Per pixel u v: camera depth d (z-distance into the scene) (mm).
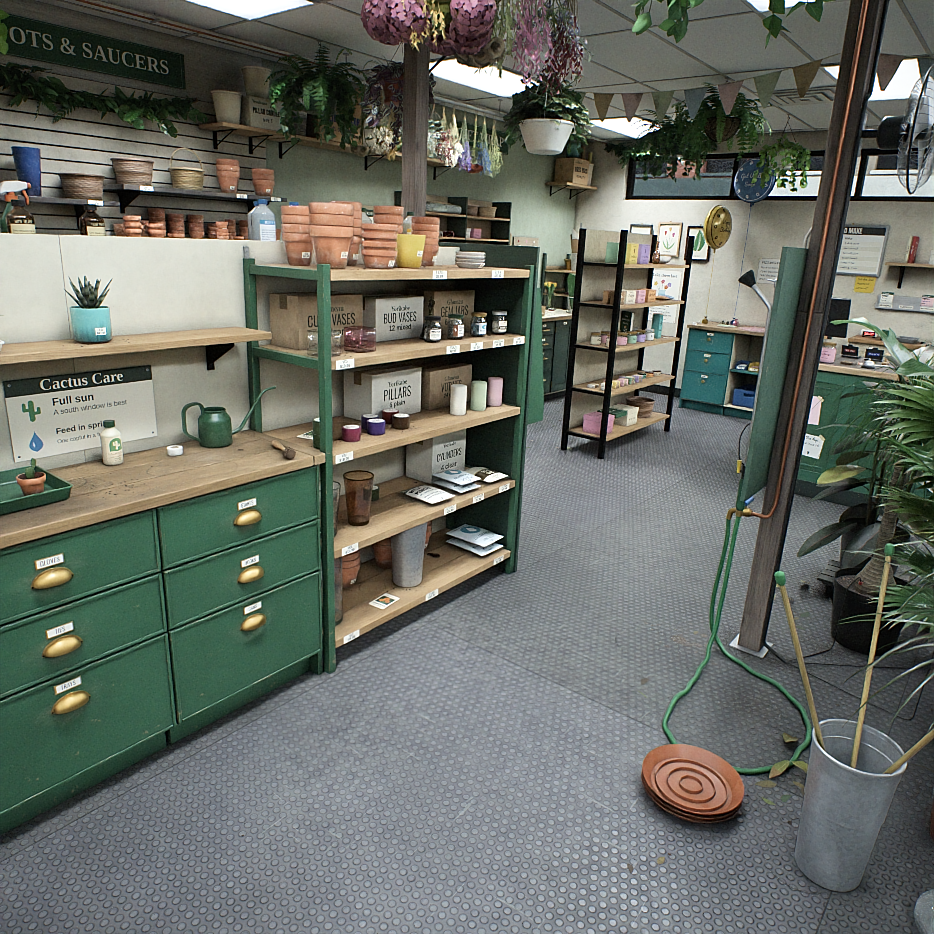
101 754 2020
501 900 1793
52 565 1793
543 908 1776
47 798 1993
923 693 2731
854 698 2684
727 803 2099
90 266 2108
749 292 7379
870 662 1900
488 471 3406
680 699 2636
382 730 2400
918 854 1981
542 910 1770
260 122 4691
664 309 7990
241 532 2234
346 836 1965
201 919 1704
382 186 6007
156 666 2099
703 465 5548
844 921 1770
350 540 2666
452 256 3360
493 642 2961
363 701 2546
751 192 6997
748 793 2187
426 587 3126
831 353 4723
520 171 7431
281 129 4393
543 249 8077
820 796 1813
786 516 2759
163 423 2404
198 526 2107
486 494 3257
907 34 3714
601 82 5184
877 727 2521
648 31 3901
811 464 4874
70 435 2168
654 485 5025
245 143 4923
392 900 1779
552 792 2159
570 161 7708
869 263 6638
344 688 2614
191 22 4111
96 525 1860
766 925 1752
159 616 2070
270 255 2584
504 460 3487
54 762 1913
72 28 3962
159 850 1890
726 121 4818
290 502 2364
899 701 2676
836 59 4262
